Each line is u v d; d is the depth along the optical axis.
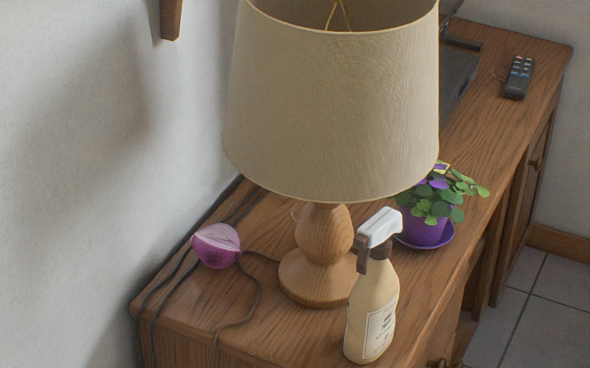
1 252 1.150
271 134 1.219
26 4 1.062
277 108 1.198
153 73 1.365
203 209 1.646
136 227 1.446
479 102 1.955
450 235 1.583
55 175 1.212
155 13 1.323
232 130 1.287
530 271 2.447
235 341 1.395
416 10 1.319
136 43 1.300
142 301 1.457
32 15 1.078
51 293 1.279
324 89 1.163
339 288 1.458
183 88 1.459
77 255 1.314
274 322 1.429
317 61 1.147
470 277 2.126
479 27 2.230
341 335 1.410
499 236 2.058
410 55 1.172
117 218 1.387
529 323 2.292
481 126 1.881
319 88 1.163
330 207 1.398
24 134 1.128
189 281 1.497
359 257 1.253
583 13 2.141
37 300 1.252
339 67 1.147
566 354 2.208
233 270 1.521
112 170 1.337
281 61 1.167
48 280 1.263
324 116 1.180
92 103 1.244
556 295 2.375
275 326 1.422
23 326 1.237
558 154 2.358
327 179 1.221
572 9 2.148
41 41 1.107
